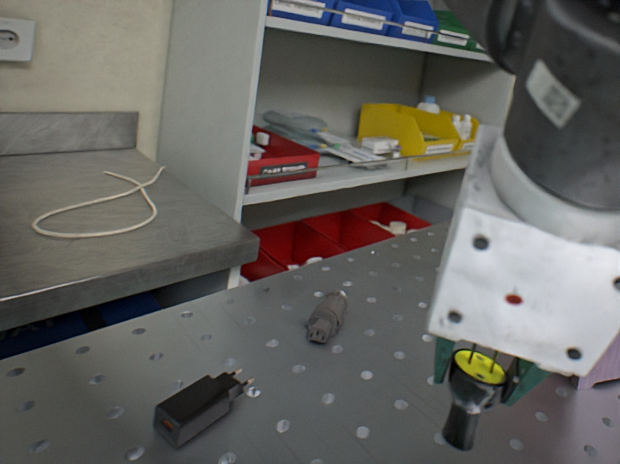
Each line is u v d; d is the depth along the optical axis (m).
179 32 1.080
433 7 1.842
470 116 1.635
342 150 1.294
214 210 0.801
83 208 0.732
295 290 0.621
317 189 1.026
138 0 1.058
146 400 0.410
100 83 1.028
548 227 0.144
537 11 0.144
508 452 0.413
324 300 0.562
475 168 0.167
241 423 0.401
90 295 0.554
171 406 0.381
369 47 1.620
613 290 0.159
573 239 0.144
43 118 0.948
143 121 1.108
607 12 0.127
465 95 1.722
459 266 0.171
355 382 0.470
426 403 0.456
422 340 0.555
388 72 1.714
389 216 1.681
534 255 0.158
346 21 1.080
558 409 0.475
